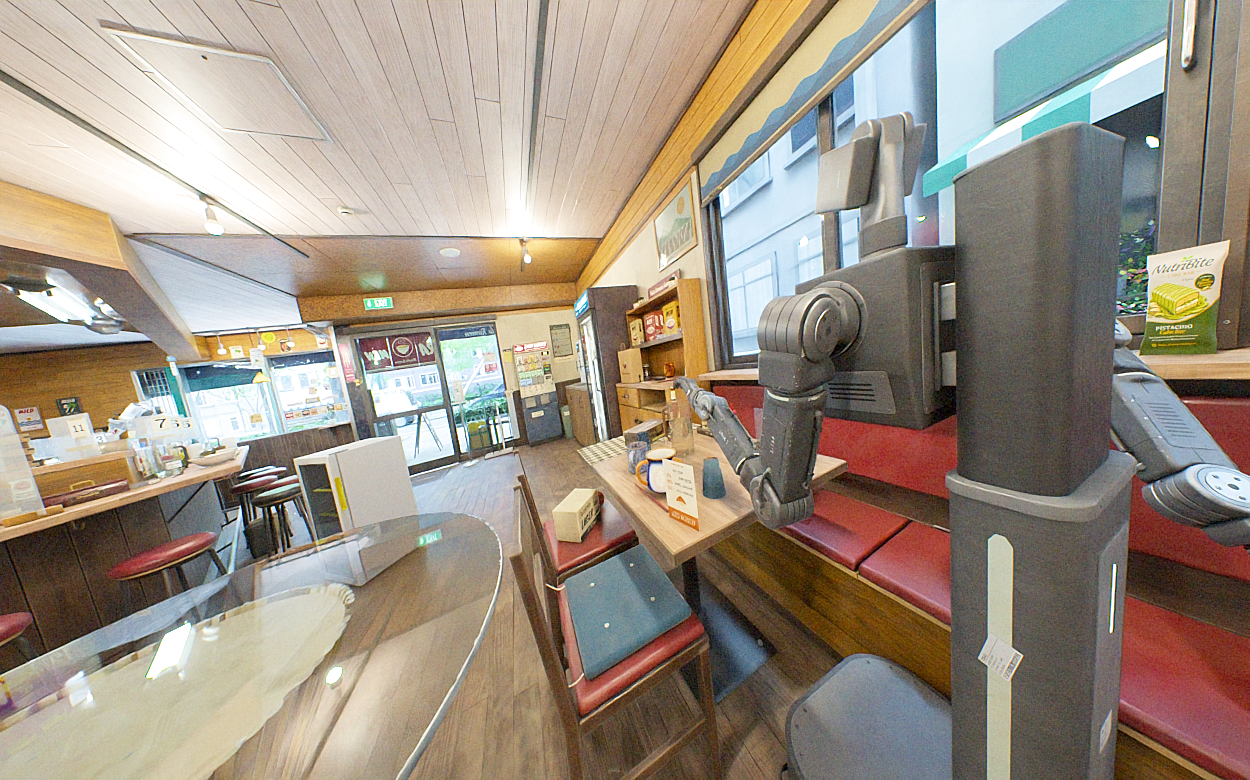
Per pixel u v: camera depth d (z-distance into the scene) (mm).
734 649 1106
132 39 1077
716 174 1662
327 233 2452
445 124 1655
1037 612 322
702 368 2009
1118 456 359
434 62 1336
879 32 930
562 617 841
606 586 881
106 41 1077
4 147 1359
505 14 1209
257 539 2651
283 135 1540
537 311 5188
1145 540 639
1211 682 488
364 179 1945
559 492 2867
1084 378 309
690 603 1242
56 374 3861
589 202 2714
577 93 1614
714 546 1571
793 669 1016
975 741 392
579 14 1255
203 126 1428
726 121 1491
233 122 1431
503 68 1415
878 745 619
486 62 1375
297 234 2393
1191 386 586
